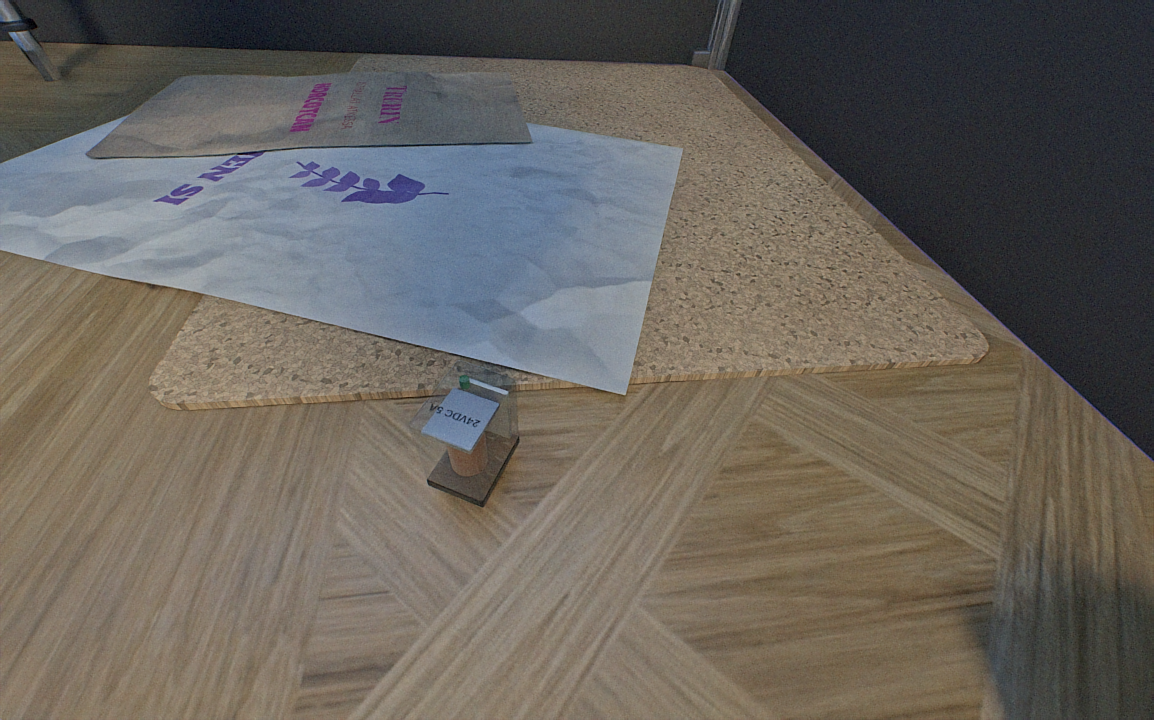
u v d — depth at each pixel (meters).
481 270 0.238
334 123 0.349
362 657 0.126
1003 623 0.142
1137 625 0.144
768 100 0.446
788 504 0.165
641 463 0.172
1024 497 0.173
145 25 0.453
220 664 0.123
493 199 0.288
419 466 0.166
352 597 0.136
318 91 0.396
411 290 0.224
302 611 0.132
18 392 0.177
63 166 0.292
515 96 0.416
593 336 0.210
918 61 0.284
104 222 0.253
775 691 0.126
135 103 0.368
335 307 0.211
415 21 0.478
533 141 0.352
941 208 0.274
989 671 0.133
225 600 0.133
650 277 0.243
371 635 0.129
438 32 0.487
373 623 0.131
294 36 0.474
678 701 0.123
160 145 0.315
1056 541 0.161
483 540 0.149
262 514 0.151
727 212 0.298
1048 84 0.217
